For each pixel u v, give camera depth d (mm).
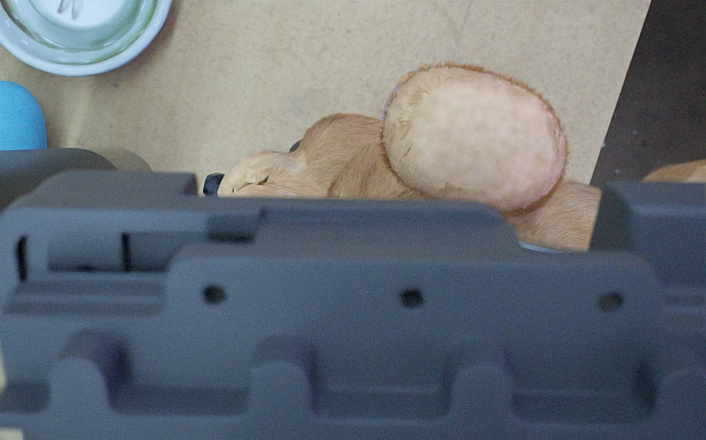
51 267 90
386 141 173
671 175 222
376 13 399
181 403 80
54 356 81
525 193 172
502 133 165
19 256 91
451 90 163
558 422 78
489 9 400
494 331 79
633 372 81
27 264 92
